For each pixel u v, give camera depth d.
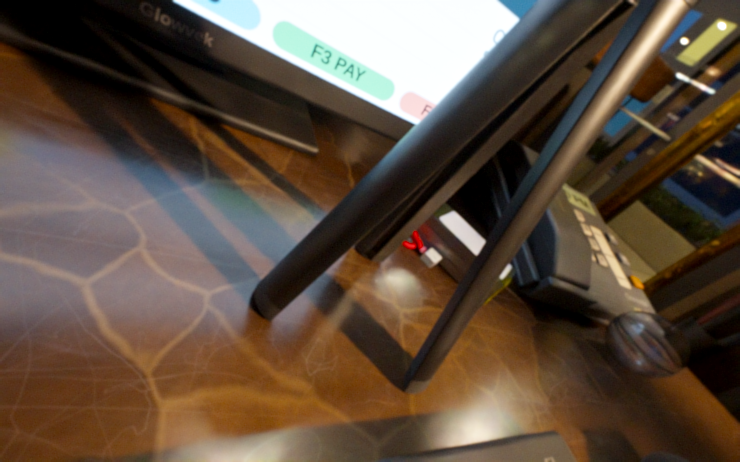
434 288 0.242
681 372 0.366
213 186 0.197
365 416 0.151
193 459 0.112
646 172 0.650
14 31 0.188
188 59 0.259
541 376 0.238
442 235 0.260
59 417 0.105
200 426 0.119
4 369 0.106
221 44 0.214
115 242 0.147
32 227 0.135
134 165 0.179
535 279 0.283
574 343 0.293
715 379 2.250
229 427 0.123
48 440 0.101
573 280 0.293
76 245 0.138
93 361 0.116
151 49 0.242
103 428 0.107
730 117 0.585
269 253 0.185
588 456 0.209
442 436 0.165
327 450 0.134
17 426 0.100
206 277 0.156
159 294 0.141
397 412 0.160
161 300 0.140
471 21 0.254
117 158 0.176
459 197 0.385
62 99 0.185
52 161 0.158
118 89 0.212
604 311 0.327
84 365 0.115
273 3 0.211
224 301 0.153
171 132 0.210
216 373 0.132
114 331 0.125
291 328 0.161
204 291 0.151
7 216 0.134
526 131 3.627
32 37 0.191
